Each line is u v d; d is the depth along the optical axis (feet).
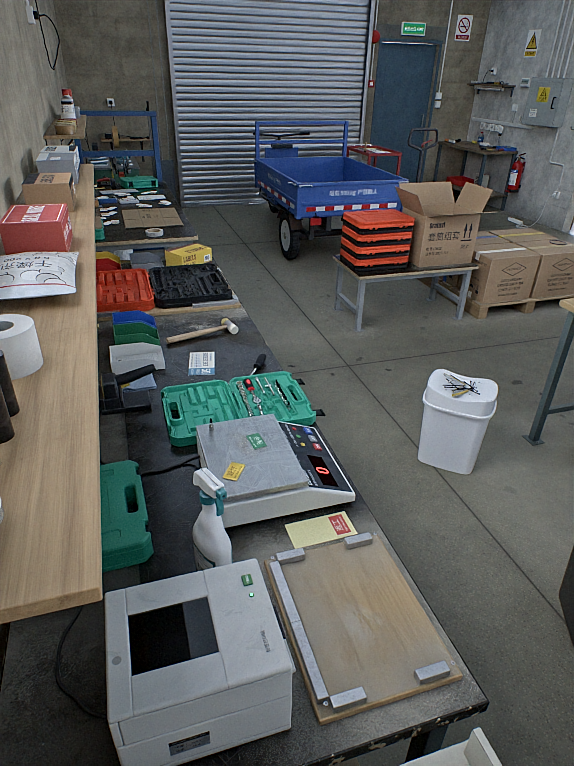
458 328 13.620
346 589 3.533
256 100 23.304
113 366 5.939
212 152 23.782
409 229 12.549
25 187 5.450
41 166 6.807
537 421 9.290
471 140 26.965
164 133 23.003
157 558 3.783
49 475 2.061
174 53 21.541
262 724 2.695
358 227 12.227
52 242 4.269
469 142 26.561
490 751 2.574
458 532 7.589
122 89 21.736
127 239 10.630
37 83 10.207
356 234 12.364
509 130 24.357
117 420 5.235
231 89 22.785
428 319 14.073
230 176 24.504
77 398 2.537
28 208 4.547
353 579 3.604
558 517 7.888
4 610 1.559
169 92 22.289
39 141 9.175
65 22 20.116
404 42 24.033
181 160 23.555
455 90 25.859
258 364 6.115
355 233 12.415
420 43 24.517
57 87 15.440
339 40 23.144
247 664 2.514
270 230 21.406
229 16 21.503
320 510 4.228
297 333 13.160
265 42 22.335
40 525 1.838
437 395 8.144
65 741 2.751
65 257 3.885
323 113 24.417
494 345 12.816
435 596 6.656
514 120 23.977
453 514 7.895
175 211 12.643
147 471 4.550
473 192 13.282
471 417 8.024
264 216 23.390
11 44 7.534
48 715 2.859
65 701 2.924
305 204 15.630
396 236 12.541
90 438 2.269
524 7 22.538
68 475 2.063
